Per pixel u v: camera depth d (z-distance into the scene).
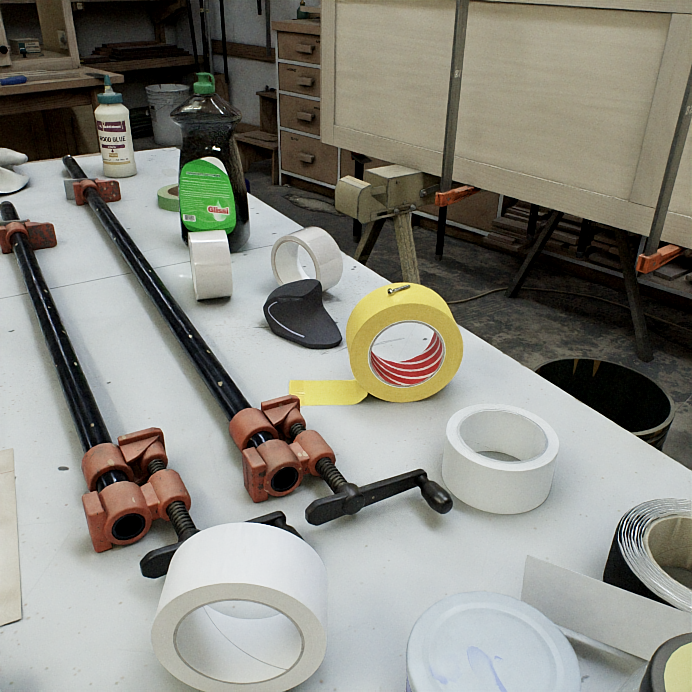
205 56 4.944
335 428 0.699
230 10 4.797
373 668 0.462
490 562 0.547
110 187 1.316
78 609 0.499
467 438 0.653
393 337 0.872
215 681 0.434
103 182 1.305
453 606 0.415
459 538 0.569
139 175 1.496
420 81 1.620
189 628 0.440
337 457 0.658
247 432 0.630
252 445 0.627
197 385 0.765
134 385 0.762
